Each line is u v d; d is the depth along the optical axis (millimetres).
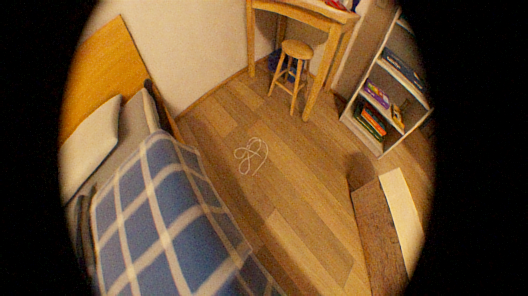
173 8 608
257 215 756
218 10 832
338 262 585
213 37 953
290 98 1220
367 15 613
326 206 748
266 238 693
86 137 339
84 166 309
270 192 817
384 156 880
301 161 907
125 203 309
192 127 1094
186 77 987
